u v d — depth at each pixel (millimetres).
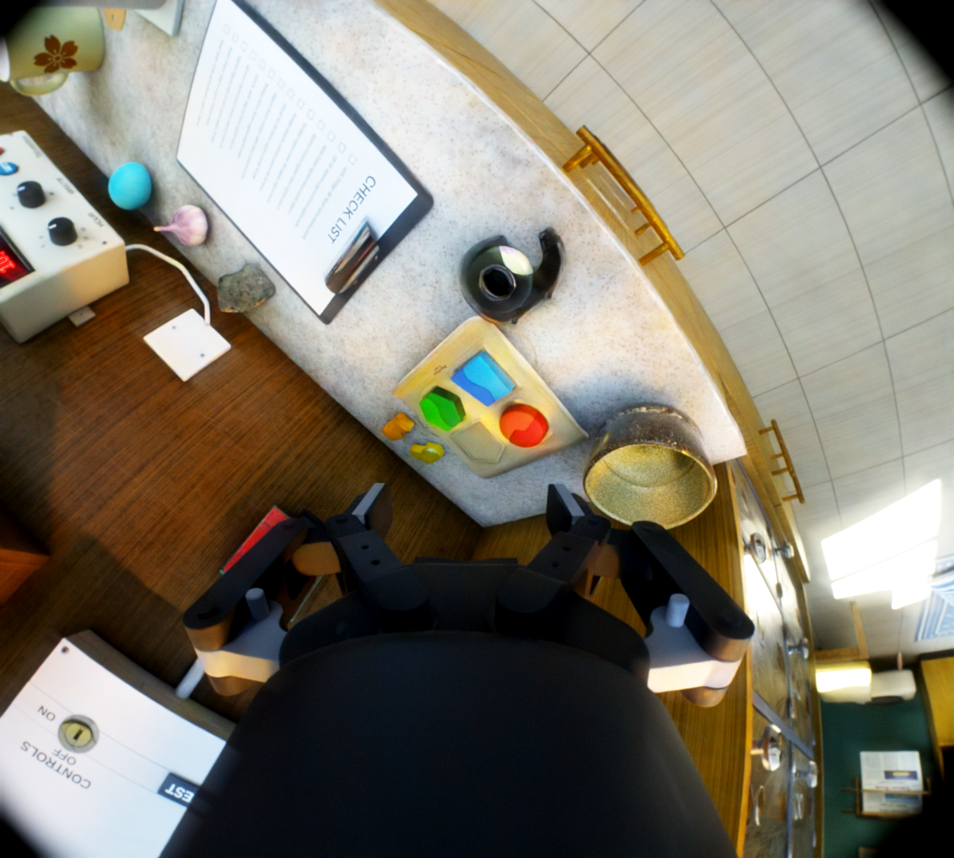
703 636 64
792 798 243
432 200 267
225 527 364
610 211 367
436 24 362
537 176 227
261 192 313
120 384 334
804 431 1045
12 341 255
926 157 406
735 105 576
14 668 173
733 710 168
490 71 385
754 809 166
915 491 919
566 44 632
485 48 629
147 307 380
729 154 660
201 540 341
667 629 72
